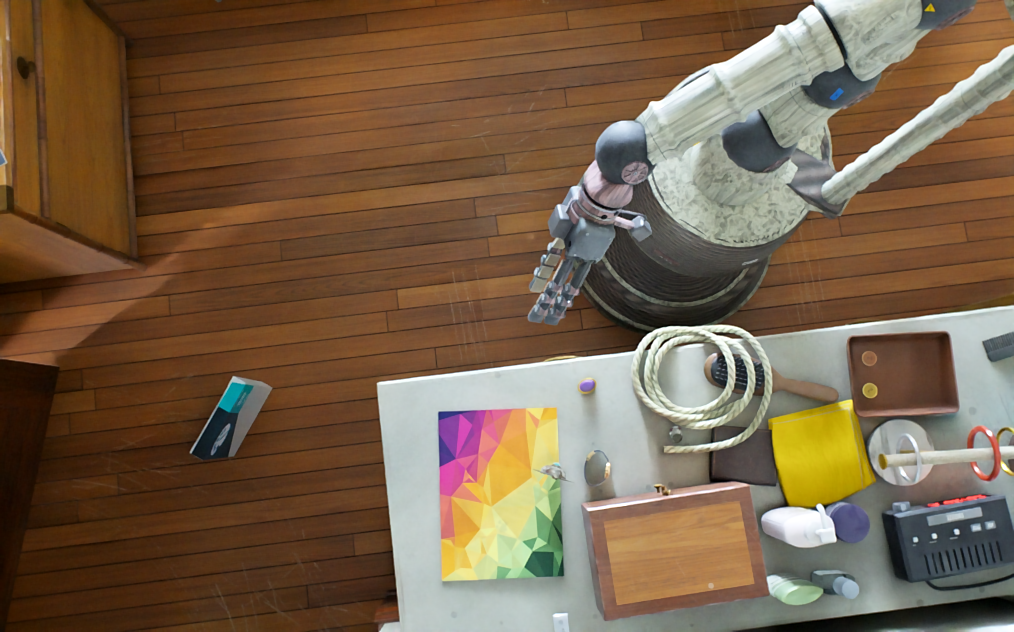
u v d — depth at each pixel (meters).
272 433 2.362
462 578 1.477
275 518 2.328
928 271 2.443
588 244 1.199
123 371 2.383
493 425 1.516
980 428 1.331
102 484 2.338
